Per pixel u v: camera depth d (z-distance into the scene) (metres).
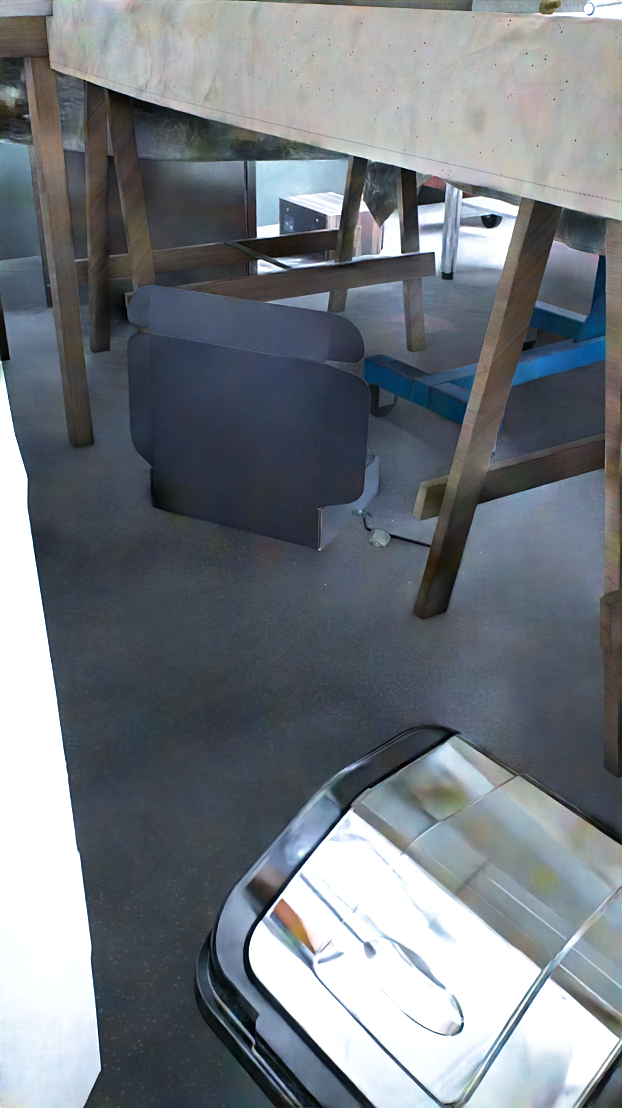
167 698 1.283
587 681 1.321
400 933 0.505
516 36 0.762
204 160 2.488
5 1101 0.393
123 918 0.982
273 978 0.526
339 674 1.330
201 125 2.427
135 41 1.338
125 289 2.779
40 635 0.347
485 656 1.368
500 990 0.470
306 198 3.433
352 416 1.504
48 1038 0.415
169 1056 0.857
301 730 1.230
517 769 1.172
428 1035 0.473
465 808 0.548
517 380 2.069
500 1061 0.456
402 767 0.588
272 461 1.585
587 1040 0.446
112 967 0.933
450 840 0.529
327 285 2.298
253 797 1.129
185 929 0.971
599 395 2.235
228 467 1.630
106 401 2.181
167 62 1.272
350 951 0.511
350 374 1.475
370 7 0.915
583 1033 0.448
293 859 0.558
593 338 2.191
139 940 0.960
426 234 3.642
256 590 1.511
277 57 1.052
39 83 1.640
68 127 2.319
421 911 0.507
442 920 0.500
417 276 2.415
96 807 1.113
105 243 2.296
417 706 1.272
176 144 2.438
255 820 1.098
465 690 1.302
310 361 1.484
